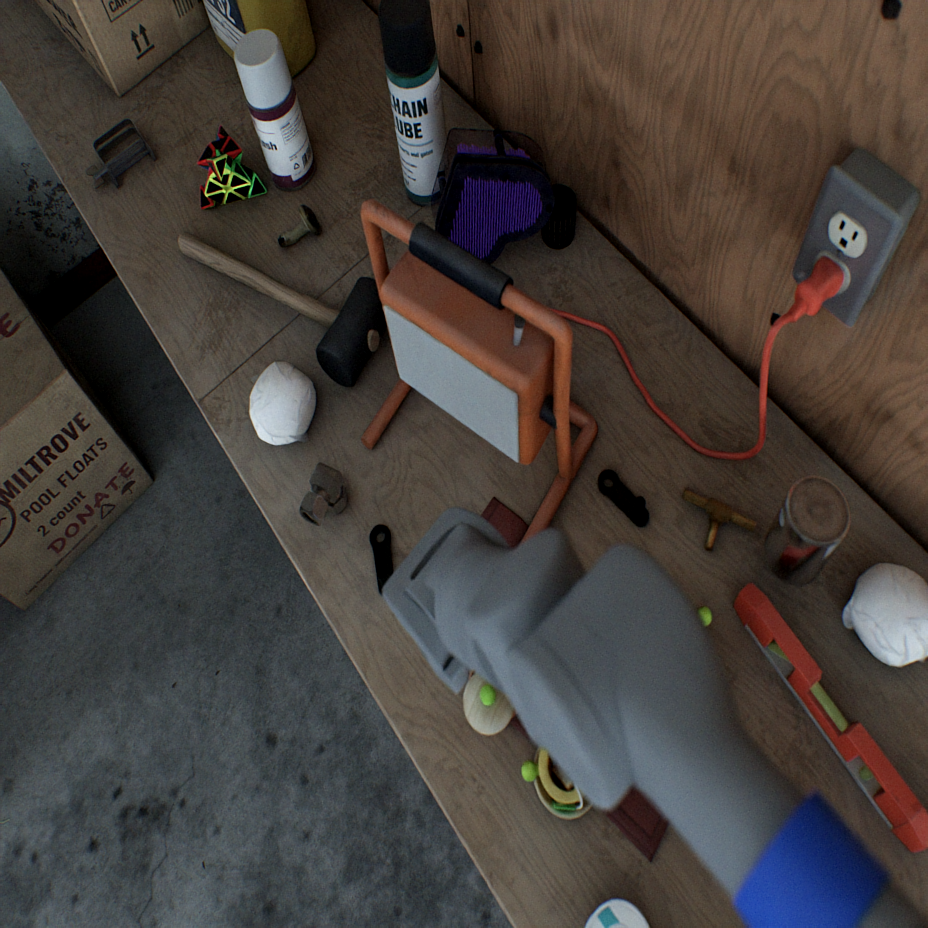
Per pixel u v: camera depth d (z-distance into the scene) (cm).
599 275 95.1
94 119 115.0
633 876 68.1
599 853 69.1
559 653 29.9
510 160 86.5
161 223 105.1
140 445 201.8
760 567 78.4
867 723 71.6
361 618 79.9
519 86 98.7
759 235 76.6
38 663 179.8
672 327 91.1
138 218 105.9
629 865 68.5
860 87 59.6
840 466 84.0
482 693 68.2
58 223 211.6
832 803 69.1
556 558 36.5
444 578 47.9
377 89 112.3
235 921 154.1
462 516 55.3
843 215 62.3
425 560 55.2
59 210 209.3
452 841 156.7
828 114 63.2
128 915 156.3
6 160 192.7
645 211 90.0
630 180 89.4
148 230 104.8
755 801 25.6
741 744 27.2
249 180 102.6
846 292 66.4
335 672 172.8
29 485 167.1
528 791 71.7
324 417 90.2
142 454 200.6
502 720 68.9
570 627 30.5
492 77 103.0
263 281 95.3
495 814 71.1
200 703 172.6
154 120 113.7
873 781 69.0
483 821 71.0
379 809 160.3
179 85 116.4
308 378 88.0
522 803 71.3
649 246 92.8
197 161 109.4
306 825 160.3
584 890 68.0
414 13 83.8
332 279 98.5
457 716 75.0
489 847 70.0
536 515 81.1
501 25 95.2
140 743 170.2
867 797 69.1
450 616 45.2
